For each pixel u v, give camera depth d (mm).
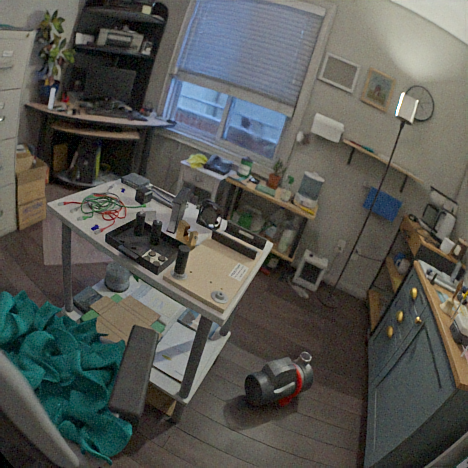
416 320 1160
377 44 1871
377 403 1180
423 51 1736
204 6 2244
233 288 828
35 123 2104
